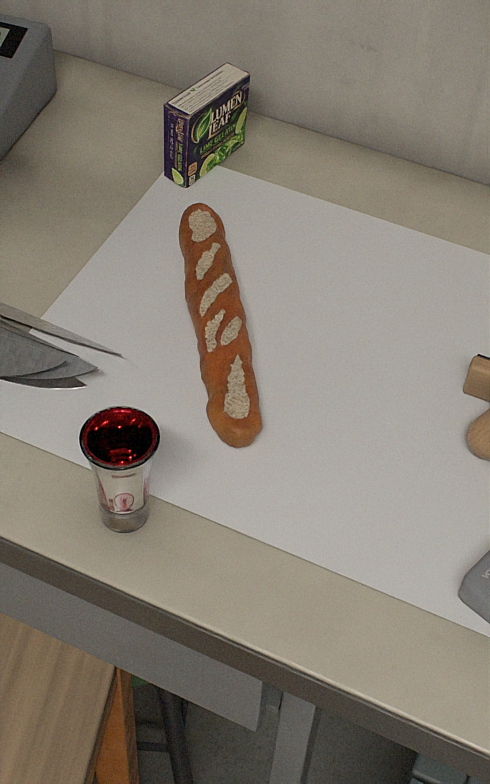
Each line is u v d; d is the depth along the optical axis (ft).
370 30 2.986
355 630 2.193
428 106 3.068
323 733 4.609
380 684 2.118
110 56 3.441
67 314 2.731
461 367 2.672
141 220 2.978
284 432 2.514
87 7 3.350
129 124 3.269
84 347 2.660
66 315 2.729
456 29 2.875
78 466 2.429
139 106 3.331
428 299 2.825
